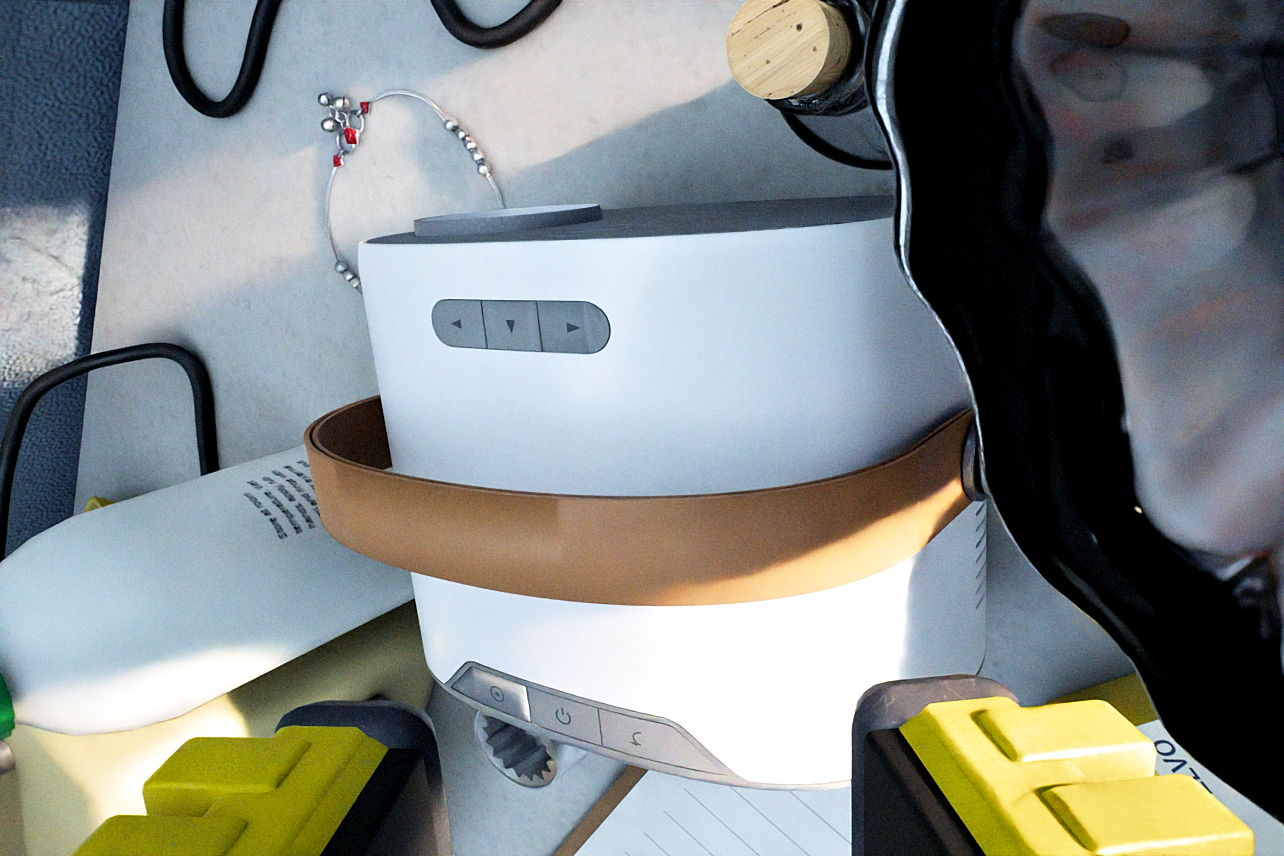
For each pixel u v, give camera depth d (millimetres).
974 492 182
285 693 313
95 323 462
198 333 416
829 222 158
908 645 184
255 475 273
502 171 297
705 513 150
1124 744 74
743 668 179
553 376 177
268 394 401
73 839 293
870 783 81
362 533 185
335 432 223
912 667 186
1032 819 67
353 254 346
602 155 275
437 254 186
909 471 162
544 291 173
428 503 168
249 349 399
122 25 394
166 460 464
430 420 202
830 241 155
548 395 179
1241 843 63
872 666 179
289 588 257
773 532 151
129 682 230
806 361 160
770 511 150
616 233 172
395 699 365
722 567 152
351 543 190
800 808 304
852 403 163
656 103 261
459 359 190
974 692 83
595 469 179
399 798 77
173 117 380
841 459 166
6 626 224
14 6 360
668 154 264
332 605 270
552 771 307
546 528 157
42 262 440
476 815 410
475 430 193
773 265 155
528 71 281
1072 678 245
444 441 200
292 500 268
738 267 156
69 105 401
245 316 393
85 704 228
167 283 417
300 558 261
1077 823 65
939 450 171
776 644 176
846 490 153
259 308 386
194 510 253
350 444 230
